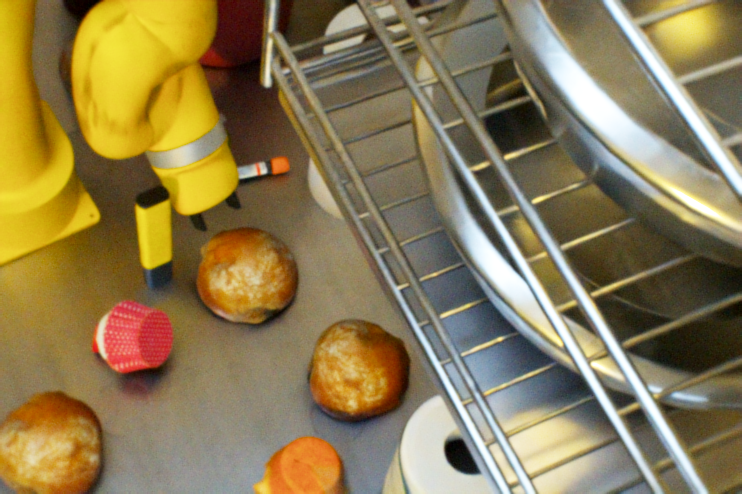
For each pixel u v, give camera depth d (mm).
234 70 1408
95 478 1125
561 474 749
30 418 1112
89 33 1005
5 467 1101
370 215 749
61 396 1137
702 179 505
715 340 664
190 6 991
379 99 881
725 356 659
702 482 494
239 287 1206
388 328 1260
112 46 998
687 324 669
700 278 783
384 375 1173
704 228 519
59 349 1209
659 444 767
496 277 673
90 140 1107
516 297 667
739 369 654
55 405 1118
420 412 999
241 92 1393
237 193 1324
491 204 592
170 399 1195
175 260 1273
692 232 539
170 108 1107
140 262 1268
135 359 1158
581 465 754
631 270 780
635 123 515
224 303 1213
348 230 1315
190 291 1257
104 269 1259
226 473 1163
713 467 763
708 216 507
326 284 1278
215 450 1173
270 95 1395
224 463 1168
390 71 895
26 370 1194
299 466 1110
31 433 1095
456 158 604
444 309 799
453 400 725
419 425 993
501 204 695
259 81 1404
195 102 1122
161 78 1035
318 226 1313
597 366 655
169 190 1166
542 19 539
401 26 1167
